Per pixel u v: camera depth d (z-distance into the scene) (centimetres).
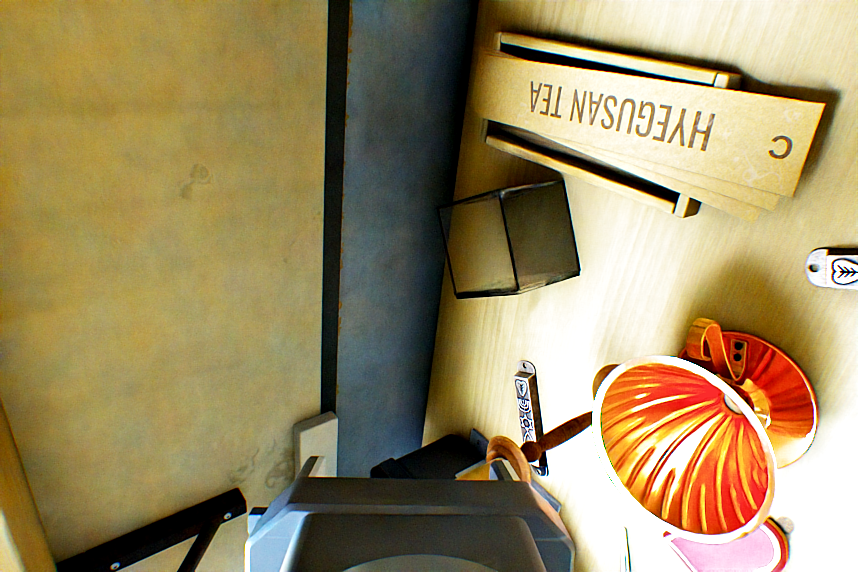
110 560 48.1
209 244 44.1
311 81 43.7
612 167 41.3
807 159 32.0
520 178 49.4
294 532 19.5
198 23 37.0
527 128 44.3
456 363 62.6
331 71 44.3
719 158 33.3
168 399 47.6
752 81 33.3
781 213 33.6
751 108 31.4
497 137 48.1
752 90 33.4
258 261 47.5
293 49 41.7
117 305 41.5
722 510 33.0
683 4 35.4
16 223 35.2
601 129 39.2
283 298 50.8
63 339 40.0
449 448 62.4
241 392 52.2
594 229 44.5
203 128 40.1
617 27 39.2
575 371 49.3
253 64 40.4
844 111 30.1
